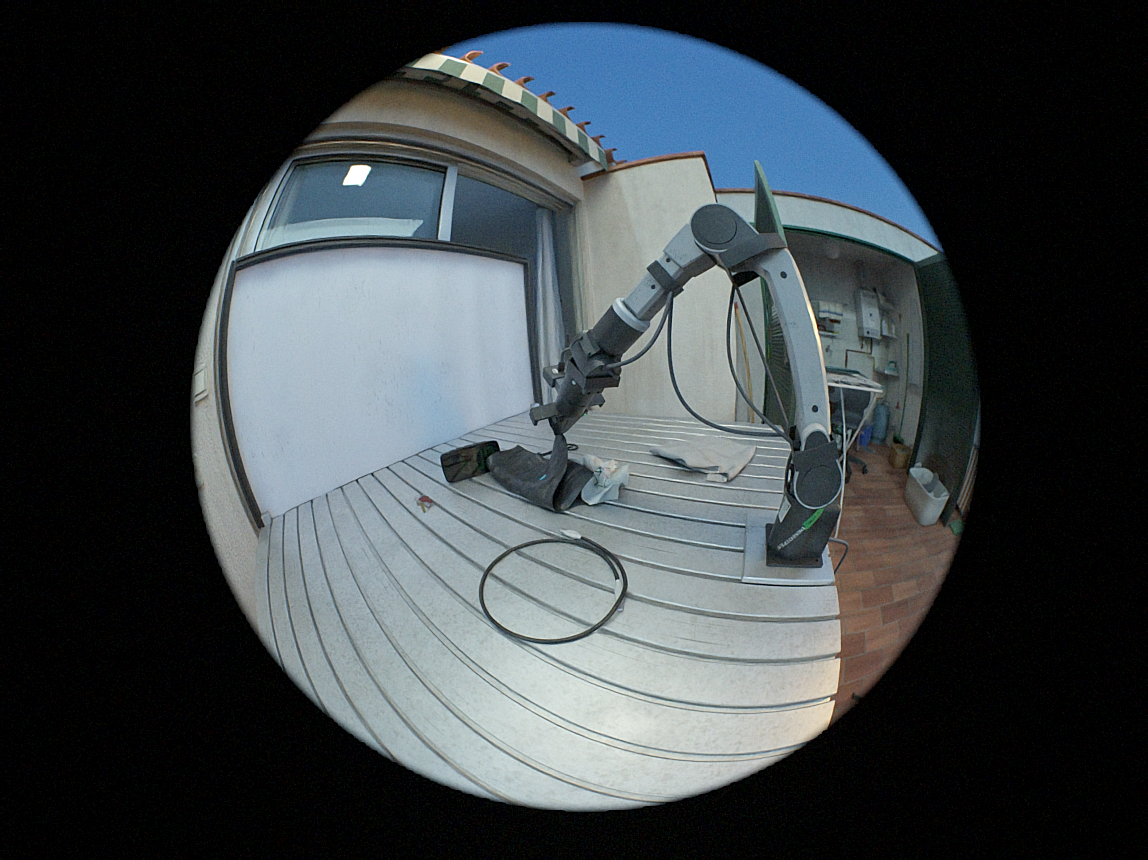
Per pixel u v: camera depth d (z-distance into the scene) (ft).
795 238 5.525
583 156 3.655
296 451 1.198
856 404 4.890
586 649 0.613
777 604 0.601
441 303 2.473
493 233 8.834
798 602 0.562
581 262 4.860
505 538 1.212
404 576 0.858
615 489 1.507
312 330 1.258
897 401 4.561
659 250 4.209
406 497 1.559
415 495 1.595
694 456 1.735
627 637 0.658
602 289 5.030
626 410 5.501
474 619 0.711
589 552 1.102
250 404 0.713
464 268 2.642
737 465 1.614
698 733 0.226
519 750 0.210
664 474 1.757
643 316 1.036
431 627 0.656
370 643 0.439
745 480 1.514
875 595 1.304
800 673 0.272
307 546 0.789
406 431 2.292
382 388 2.017
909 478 2.508
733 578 0.813
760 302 5.414
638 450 2.203
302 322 1.136
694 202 3.507
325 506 1.261
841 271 5.615
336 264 1.285
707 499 1.395
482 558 1.058
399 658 0.436
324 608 0.468
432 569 0.943
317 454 1.401
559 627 0.708
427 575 0.898
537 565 1.029
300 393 1.228
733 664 0.440
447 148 1.795
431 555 1.034
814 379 0.630
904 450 3.786
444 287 2.466
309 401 1.325
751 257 0.614
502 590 0.876
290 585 0.440
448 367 2.689
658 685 0.442
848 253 4.628
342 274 1.383
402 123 0.918
